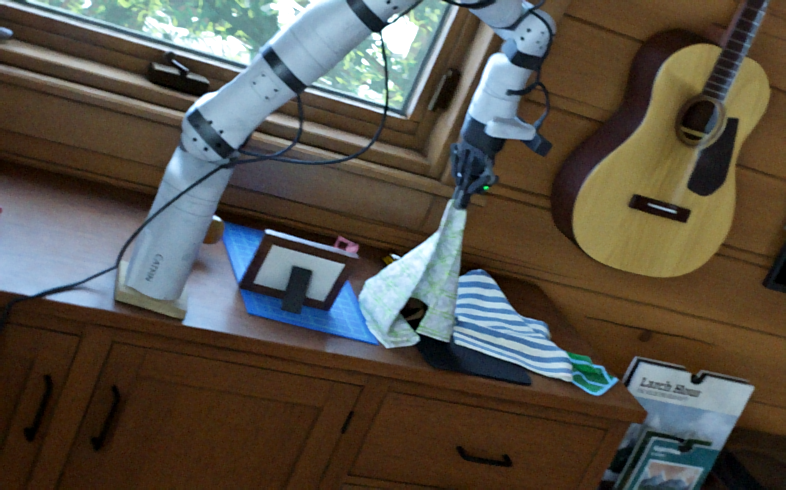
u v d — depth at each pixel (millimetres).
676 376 2963
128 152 2557
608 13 2798
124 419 2272
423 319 2449
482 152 2349
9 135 2482
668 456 2970
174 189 2139
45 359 2160
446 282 2441
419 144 2868
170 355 2236
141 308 2189
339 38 2034
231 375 2295
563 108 2868
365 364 2358
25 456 2229
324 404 2391
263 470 2421
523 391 2510
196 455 2356
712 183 2884
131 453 2308
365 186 2767
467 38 2792
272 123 2653
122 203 2530
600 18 2797
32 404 2189
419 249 2451
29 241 2241
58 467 2261
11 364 2152
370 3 2011
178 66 2549
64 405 2210
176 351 2237
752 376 3430
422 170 2819
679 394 2990
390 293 2447
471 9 2166
